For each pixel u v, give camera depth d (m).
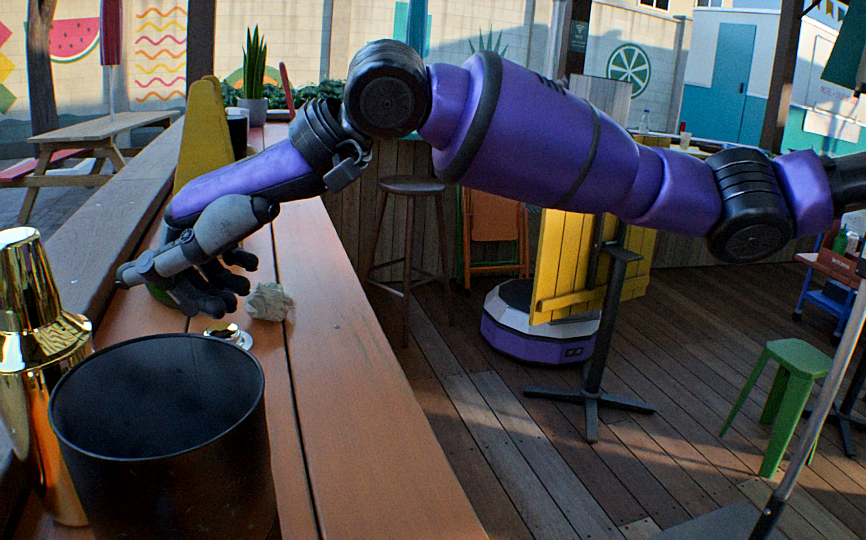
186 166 0.812
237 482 0.212
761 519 1.313
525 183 0.534
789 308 3.549
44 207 4.226
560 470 1.883
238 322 0.695
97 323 0.674
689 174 0.585
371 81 0.470
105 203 0.985
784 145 6.732
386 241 3.186
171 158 1.434
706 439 2.096
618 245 2.090
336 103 0.547
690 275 3.975
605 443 2.044
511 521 1.639
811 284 4.112
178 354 0.267
